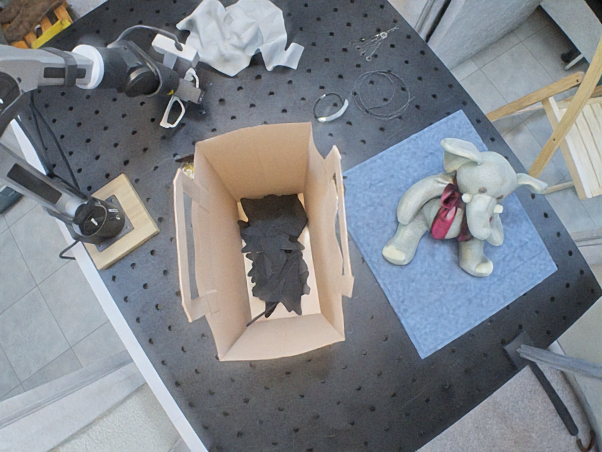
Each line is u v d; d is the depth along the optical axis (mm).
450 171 551
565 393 1303
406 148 691
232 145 398
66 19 1092
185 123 715
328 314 496
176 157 719
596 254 839
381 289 663
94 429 518
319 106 711
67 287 1418
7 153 353
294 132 386
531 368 1310
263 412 642
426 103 706
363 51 724
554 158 1425
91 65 408
